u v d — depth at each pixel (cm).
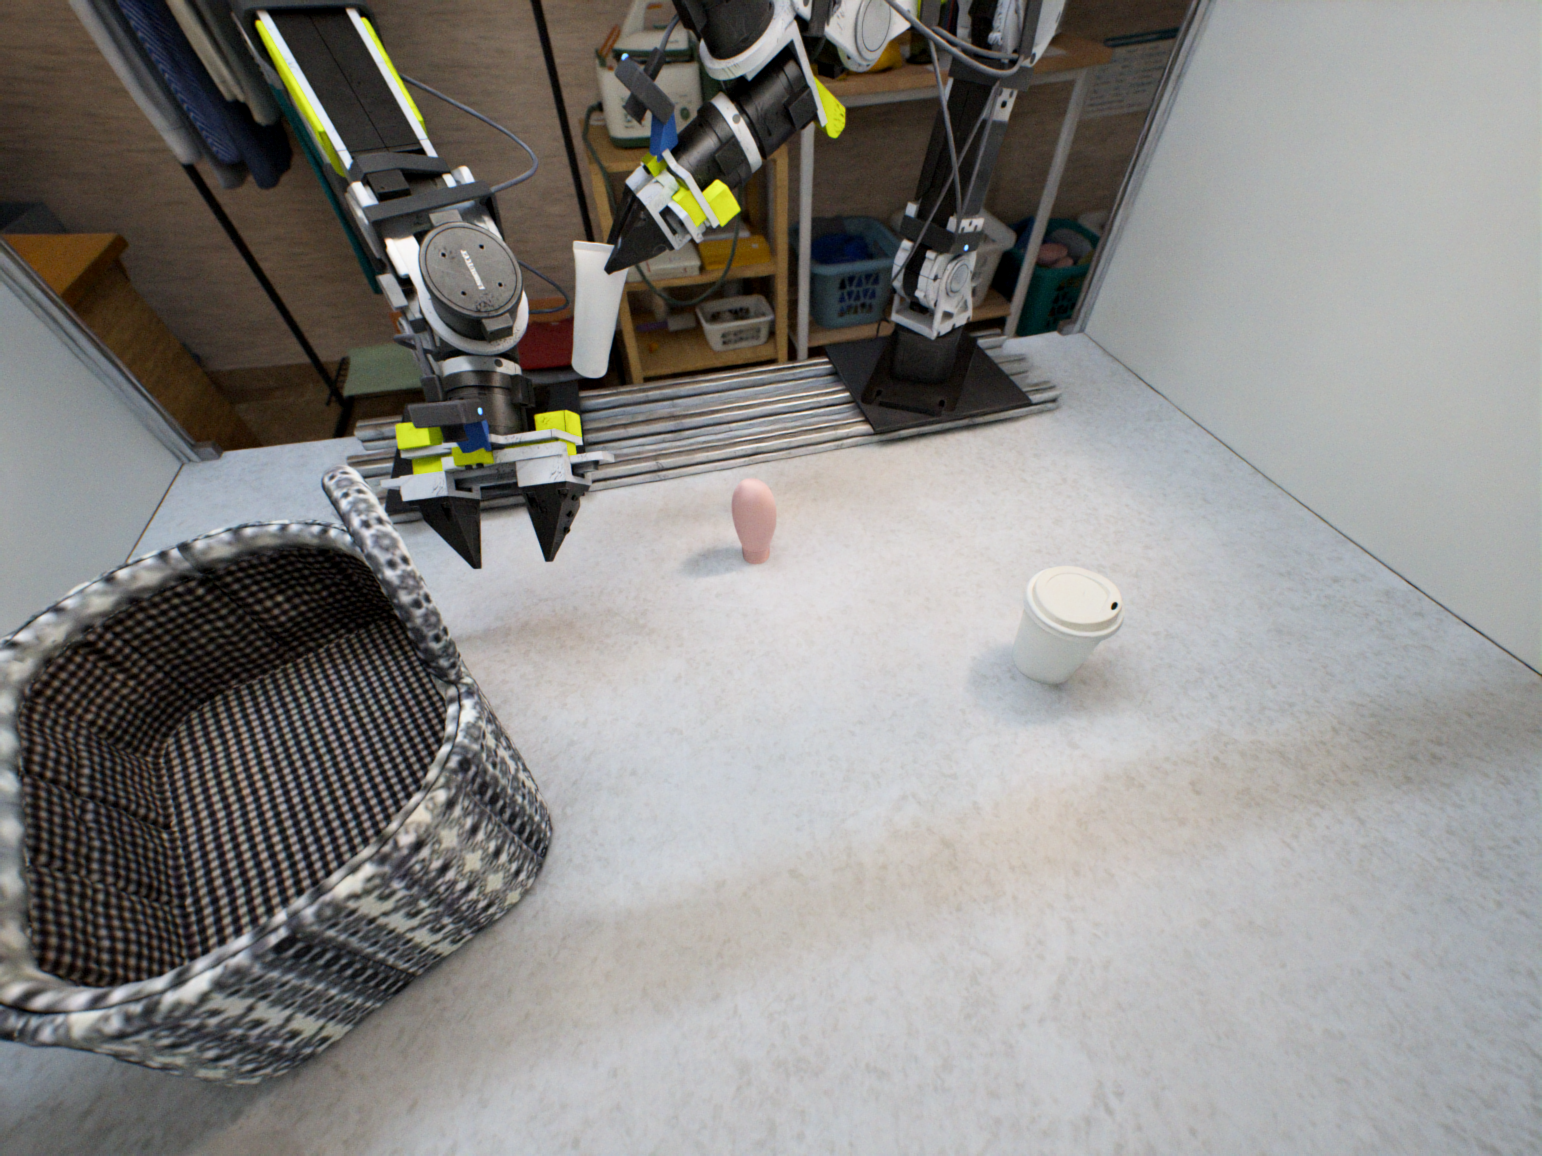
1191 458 84.4
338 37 51.3
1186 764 56.2
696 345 233.8
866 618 67.3
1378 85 65.7
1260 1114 41.5
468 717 42.0
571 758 57.0
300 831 52.2
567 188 218.3
